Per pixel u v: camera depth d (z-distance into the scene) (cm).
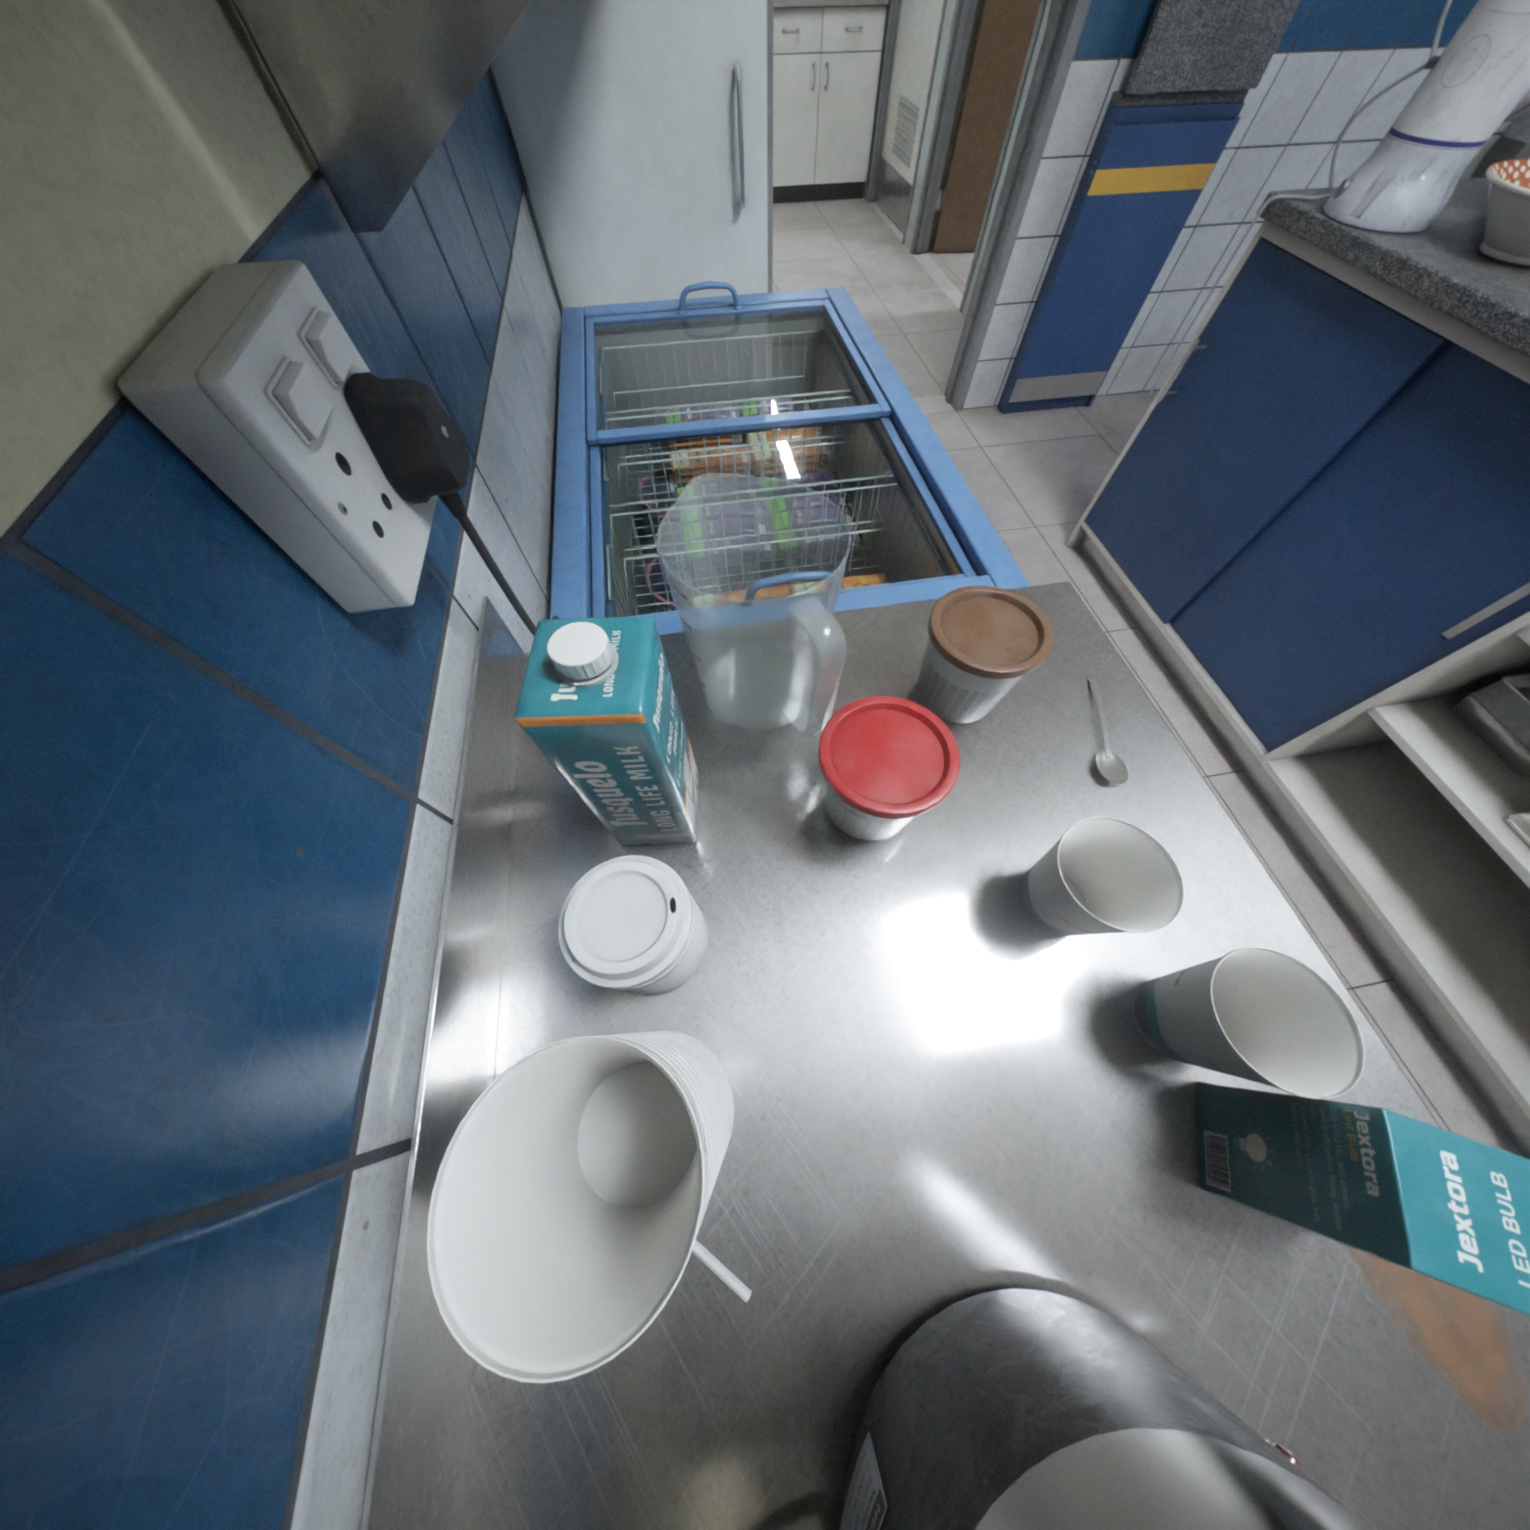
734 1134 33.3
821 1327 29.0
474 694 41.2
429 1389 24.8
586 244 102.4
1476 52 84.9
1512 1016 106.2
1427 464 99.8
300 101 30.3
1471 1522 25.5
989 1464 19.4
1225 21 149.9
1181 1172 32.4
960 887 41.4
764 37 84.6
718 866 42.2
